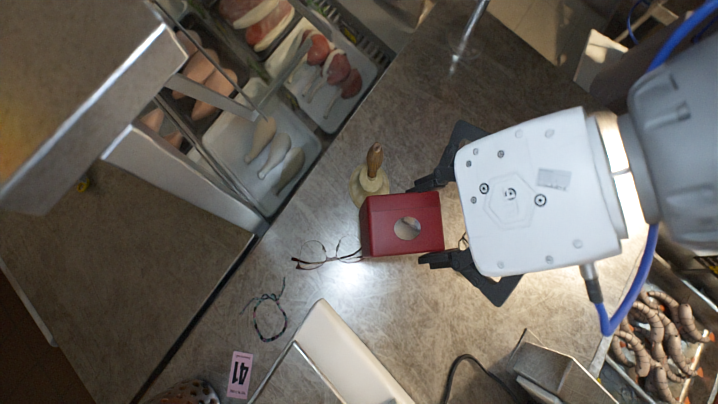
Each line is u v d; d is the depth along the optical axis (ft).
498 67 1.856
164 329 1.511
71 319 1.521
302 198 1.666
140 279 1.566
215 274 1.573
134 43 0.547
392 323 1.520
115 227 1.628
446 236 1.619
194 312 1.530
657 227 0.667
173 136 1.835
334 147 1.734
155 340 1.500
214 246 1.605
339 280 1.567
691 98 0.439
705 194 0.431
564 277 1.572
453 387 1.454
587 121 0.601
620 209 0.573
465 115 1.782
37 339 4.241
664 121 0.471
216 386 1.454
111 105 0.558
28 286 1.557
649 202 0.518
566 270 1.580
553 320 1.524
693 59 0.462
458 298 1.547
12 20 0.558
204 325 1.516
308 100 2.345
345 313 1.530
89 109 0.529
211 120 2.321
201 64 2.406
